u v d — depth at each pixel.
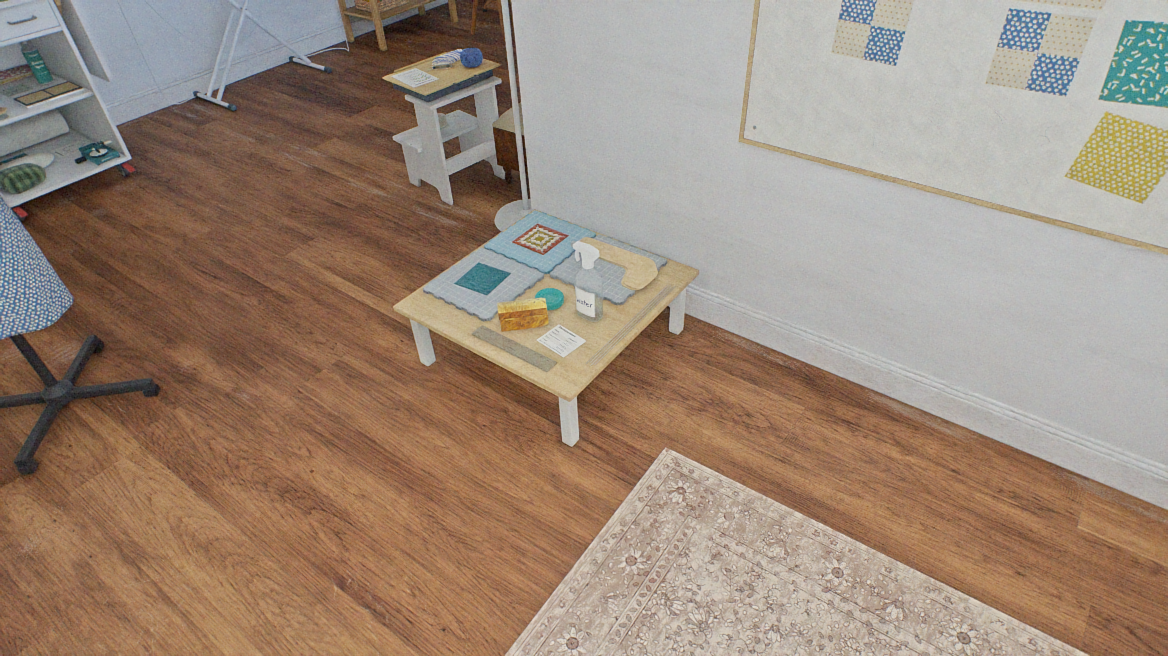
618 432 2.217
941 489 2.009
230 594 1.845
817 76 1.854
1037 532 1.893
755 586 1.800
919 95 1.728
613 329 2.190
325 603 1.816
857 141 1.885
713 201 2.305
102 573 1.907
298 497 2.073
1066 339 1.858
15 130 3.613
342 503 2.051
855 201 2.004
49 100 3.288
